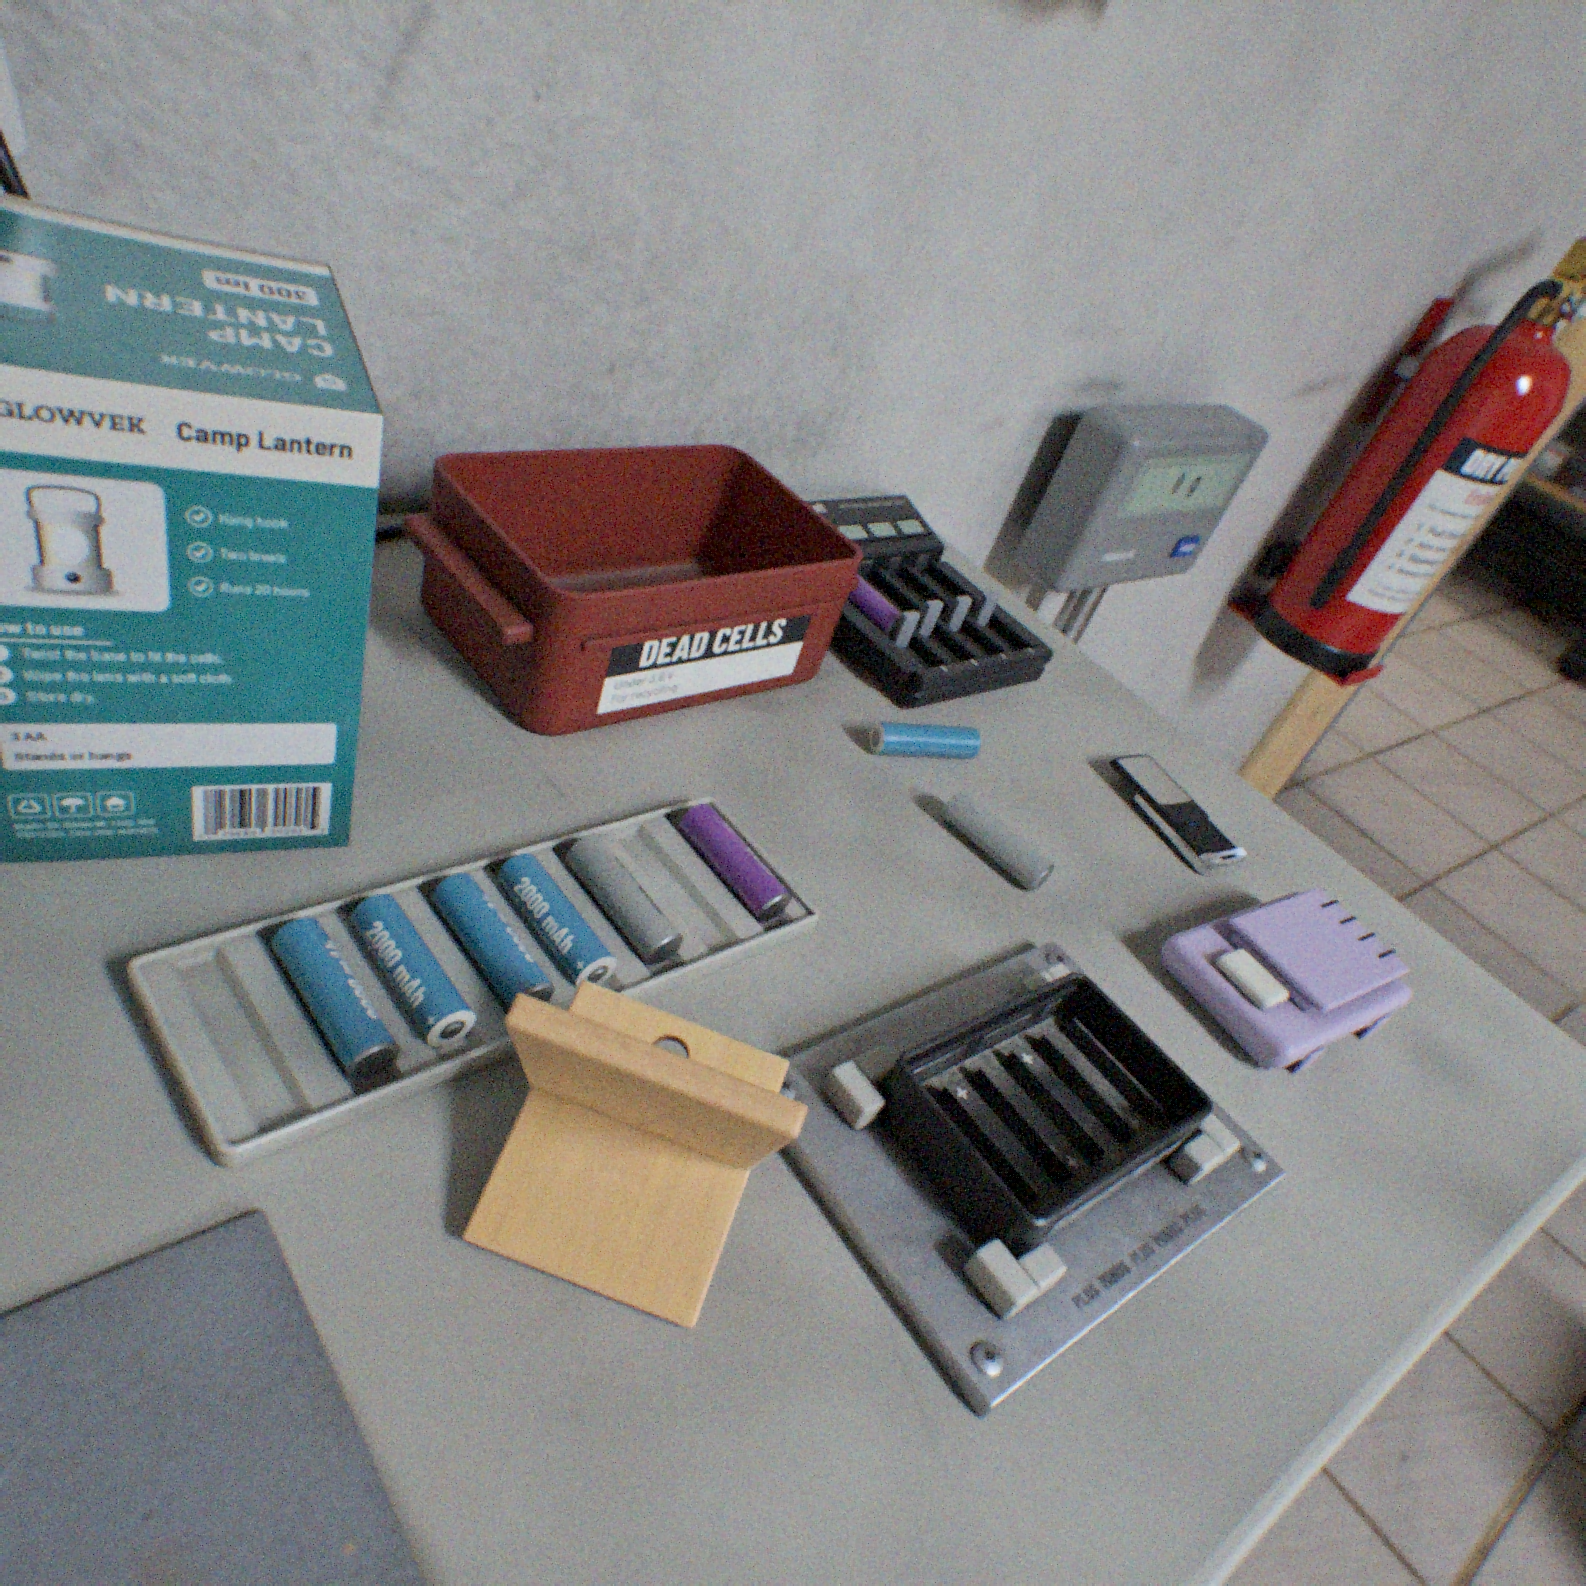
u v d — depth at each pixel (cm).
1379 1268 48.5
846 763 64.0
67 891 43.3
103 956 41.7
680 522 71.5
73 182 51.2
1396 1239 49.9
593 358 71.2
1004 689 75.4
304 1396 33.0
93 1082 38.2
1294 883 68.3
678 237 69.2
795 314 78.1
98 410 34.0
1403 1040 60.2
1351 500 135.7
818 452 88.0
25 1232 34.4
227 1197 36.7
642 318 71.4
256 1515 30.8
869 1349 39.2
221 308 39.1
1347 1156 52.8
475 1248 37.8
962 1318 39.9
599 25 59.1
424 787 52.8
